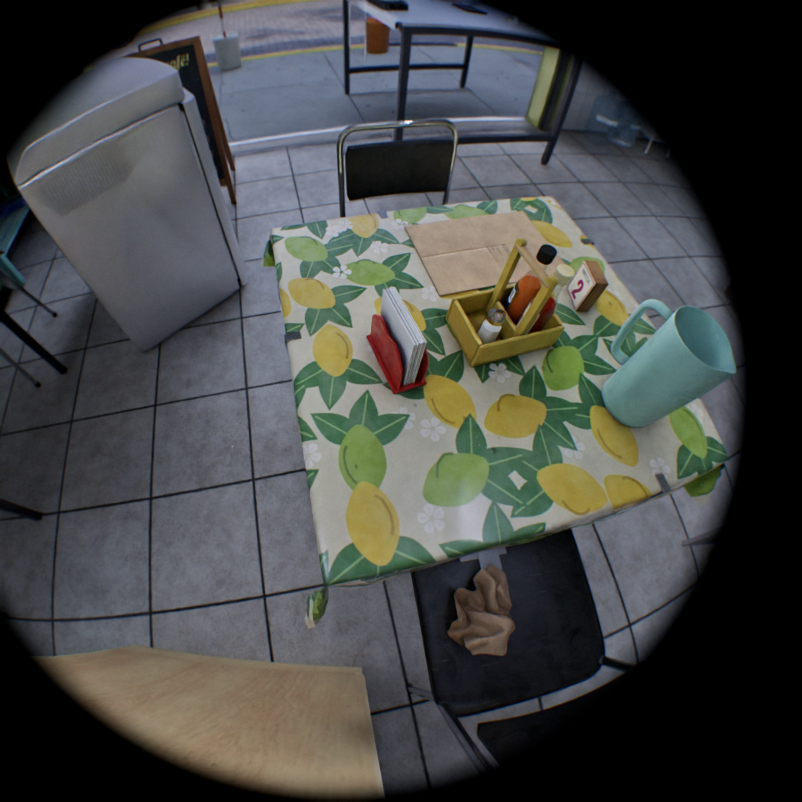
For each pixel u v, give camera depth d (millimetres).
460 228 854
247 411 1466
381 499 548
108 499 1295
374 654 1040
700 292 1758
